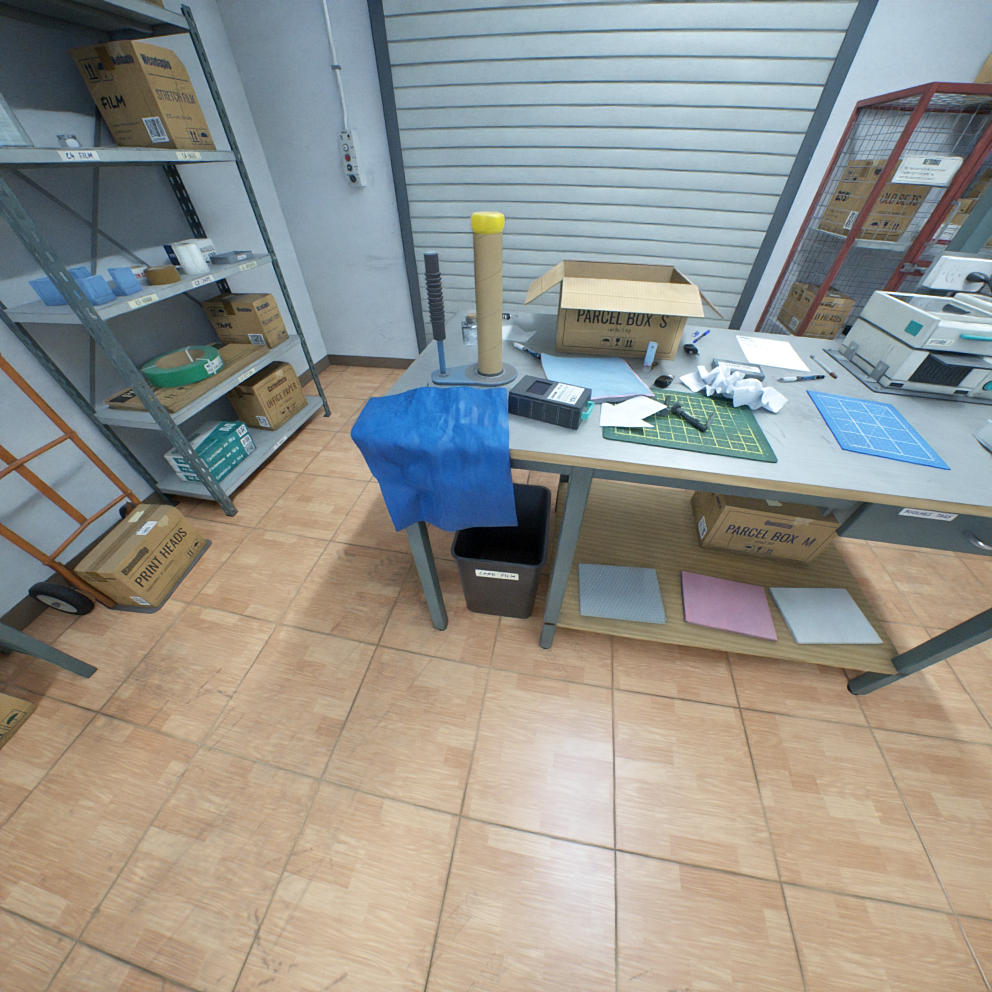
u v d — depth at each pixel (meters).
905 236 1.626
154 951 0.702
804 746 0.989
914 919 0.736
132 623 1.251
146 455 1.588
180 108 1.193
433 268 0.629
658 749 0.994
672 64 1.435
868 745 0.985
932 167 1.228
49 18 1.037
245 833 0.850
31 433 1.190
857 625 1.037
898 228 1.416
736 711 1.062
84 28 1.119
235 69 1.687
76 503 1.347
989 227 0.794
